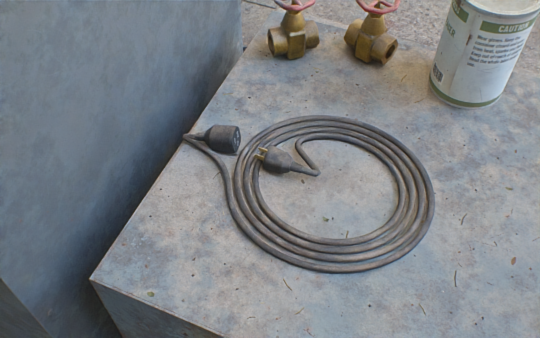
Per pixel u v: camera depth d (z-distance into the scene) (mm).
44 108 624
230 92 875
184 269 686
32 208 661
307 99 862
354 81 885
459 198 744
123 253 701
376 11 818
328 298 659
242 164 786
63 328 821
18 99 581
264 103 859
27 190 642
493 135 810
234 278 677
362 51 894
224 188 761
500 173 768
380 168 777
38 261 707
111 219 853
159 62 837
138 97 812
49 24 588
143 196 932
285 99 863
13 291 678
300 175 772
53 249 730
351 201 744
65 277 781
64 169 697
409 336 629
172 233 718
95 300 888
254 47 940
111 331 984
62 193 709
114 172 816
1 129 571
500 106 846
